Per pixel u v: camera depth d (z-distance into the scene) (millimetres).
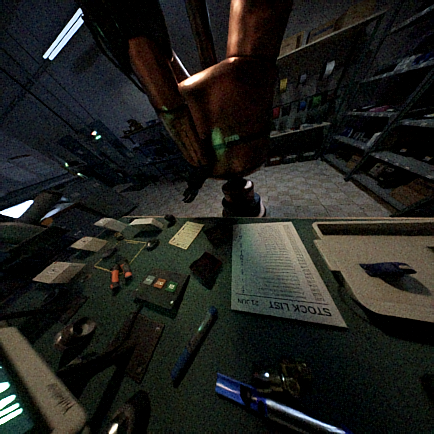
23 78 2168
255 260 309
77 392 213
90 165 4094
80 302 345
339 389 157
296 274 262
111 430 146
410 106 887
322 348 185
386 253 257
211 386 183
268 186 1917
